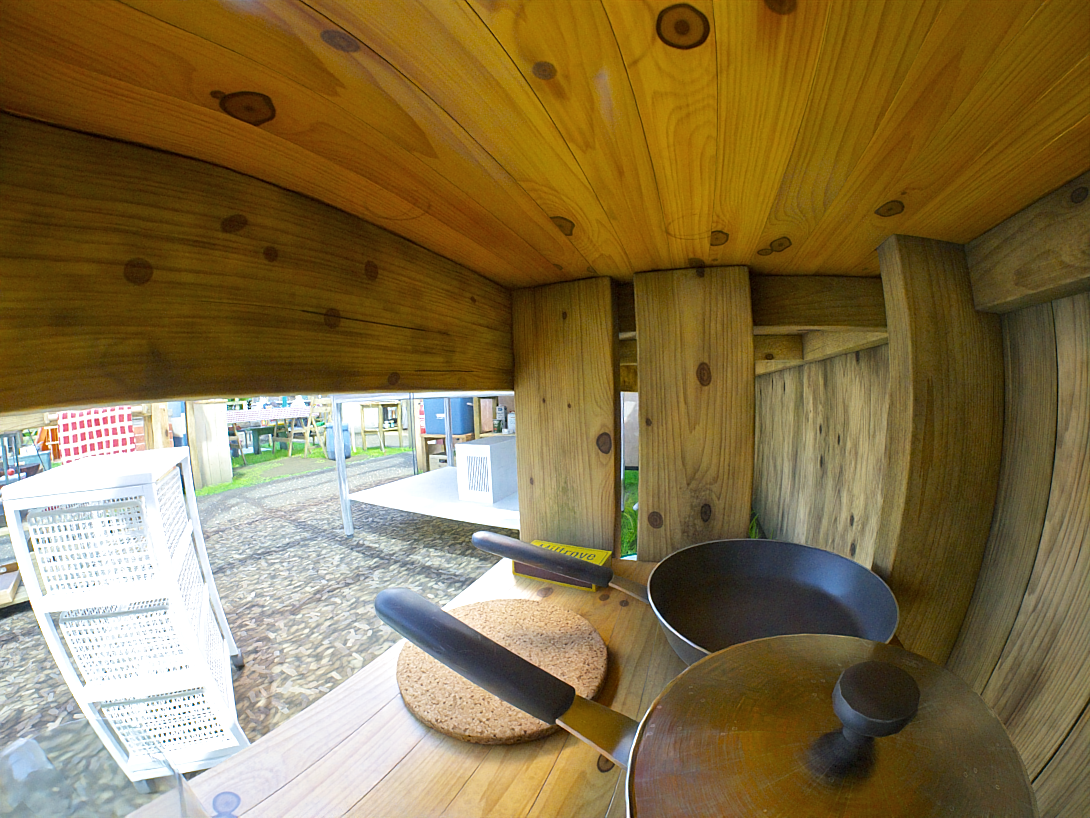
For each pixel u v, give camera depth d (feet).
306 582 4.132
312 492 8.929
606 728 0.401
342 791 0.422
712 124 0.509
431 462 10.010
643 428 1.461
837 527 2.216
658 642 0.940
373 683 0.762
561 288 1.542
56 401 0.223
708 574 1.244
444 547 5.624
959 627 0.680
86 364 0.275
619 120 0.530
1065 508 0.294
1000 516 0.601
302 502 7.925
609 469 1.532
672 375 1.396
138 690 0.846
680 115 0.498
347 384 0.837
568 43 0.352
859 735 0.218
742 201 0.782
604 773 0.522
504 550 1.130
